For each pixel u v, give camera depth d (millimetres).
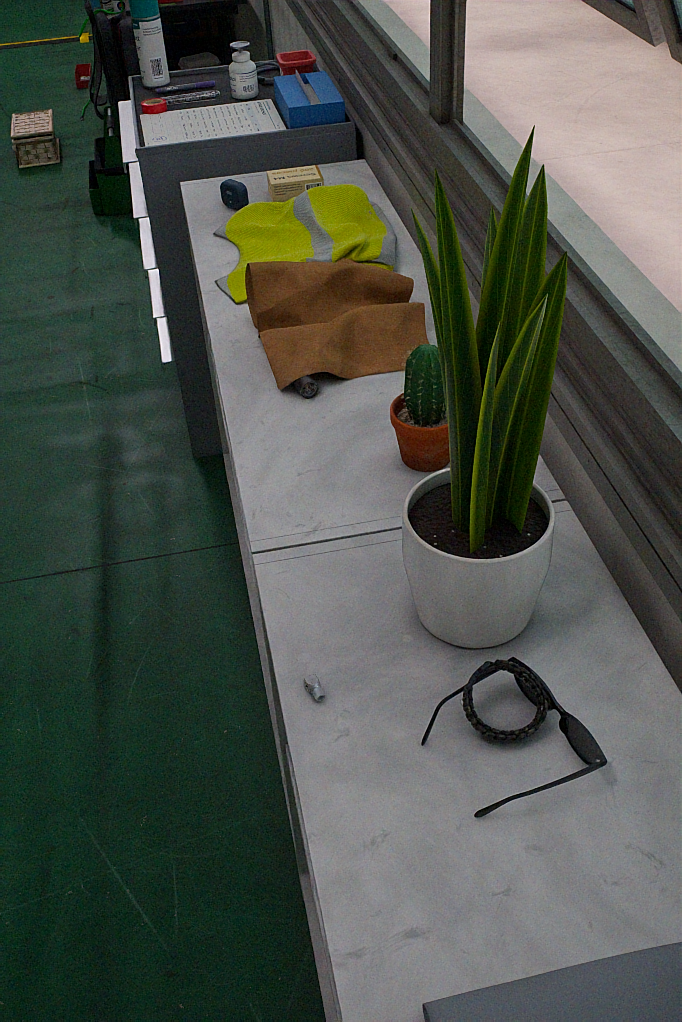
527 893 806
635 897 799
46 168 4117
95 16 4286
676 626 995
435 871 825
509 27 3729
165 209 2113
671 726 924
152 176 2063
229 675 1983
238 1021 1472
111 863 1680
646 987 709
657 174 2620
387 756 914
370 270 1508
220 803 1759
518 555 914
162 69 2322
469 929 786
